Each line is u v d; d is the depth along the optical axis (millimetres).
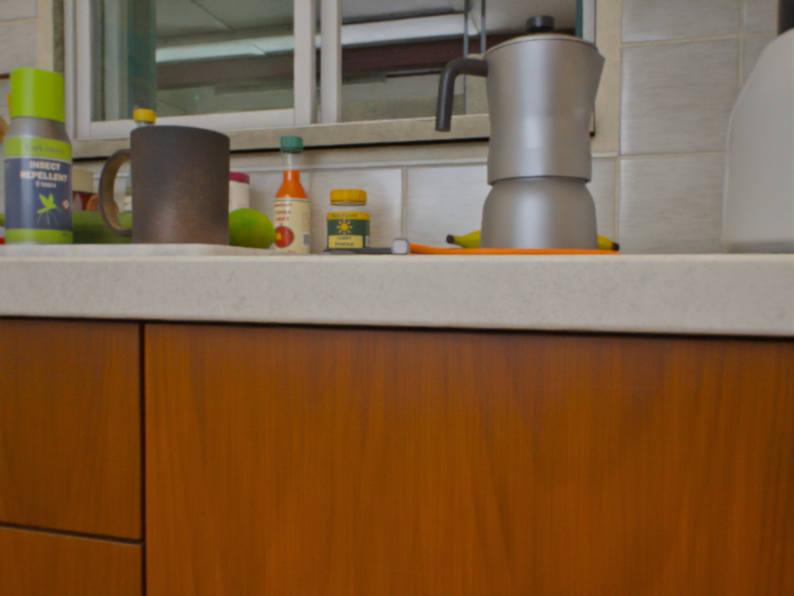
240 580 401
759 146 416
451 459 364
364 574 380
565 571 349
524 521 354
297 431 388
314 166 1004
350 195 886
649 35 875
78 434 430
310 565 388
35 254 508
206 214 537
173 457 411
